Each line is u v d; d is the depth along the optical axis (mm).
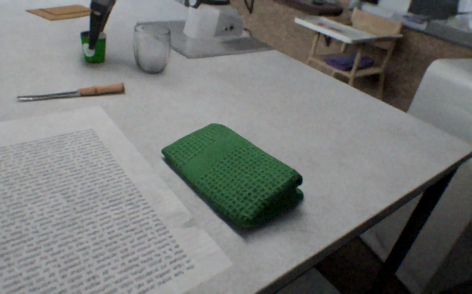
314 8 2326
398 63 2223
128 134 586
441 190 787
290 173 462
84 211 426
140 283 355
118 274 360
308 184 543
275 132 669
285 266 401
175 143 545
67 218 412
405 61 2186
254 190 446
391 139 718
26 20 1017
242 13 3288
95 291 340
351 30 1978
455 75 1136
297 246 430
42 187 450
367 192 548
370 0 2627
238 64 968
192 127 637
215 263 390
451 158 687
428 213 824
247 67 958
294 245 431
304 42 2781
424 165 647
